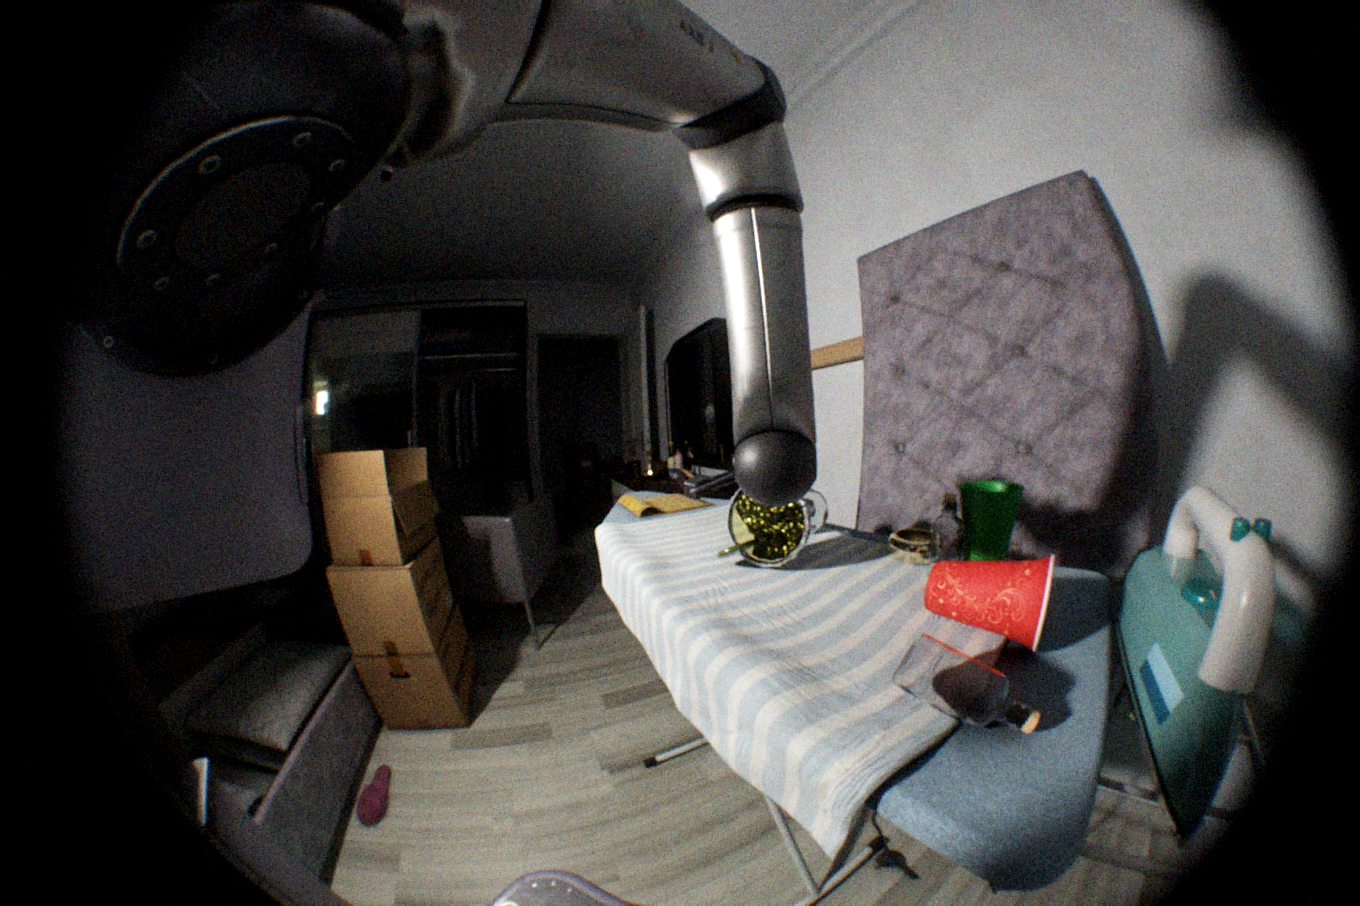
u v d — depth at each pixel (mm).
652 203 1846
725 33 673
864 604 290
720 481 312
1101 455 311
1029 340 446
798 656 225
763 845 404
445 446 2002
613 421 4709
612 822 474
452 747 599
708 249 1793
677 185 1681
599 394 4617
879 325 789
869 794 91
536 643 1308
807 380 229
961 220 549
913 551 346
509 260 2241
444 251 1838
